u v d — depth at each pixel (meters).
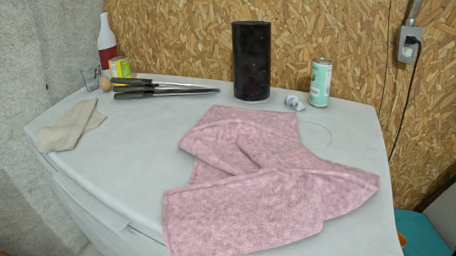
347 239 0.230
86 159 0.412
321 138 0.439
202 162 0.393
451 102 0.465
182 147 0.412
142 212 0.304
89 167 0.390
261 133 0.419
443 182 0.574
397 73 0.525
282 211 0.262
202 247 0.246
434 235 0.511
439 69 0.445
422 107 0.513
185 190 0.320
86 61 0.935
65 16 0.726
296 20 0.628
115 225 0.298
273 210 0.268
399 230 0.538
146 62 0.966
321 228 0.241
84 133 0.502
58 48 0.754
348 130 0.456
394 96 0.566
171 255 0.253
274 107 0.566
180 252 0.250
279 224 0.250
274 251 0.240
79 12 0.795
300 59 0.684
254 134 0.421
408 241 0.501
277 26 0.665
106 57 0.803
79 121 0.544
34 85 0.674
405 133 0.587
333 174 0.260
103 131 0.506
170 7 0.787
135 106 0.615
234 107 0.567
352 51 0.587
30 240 0.683
